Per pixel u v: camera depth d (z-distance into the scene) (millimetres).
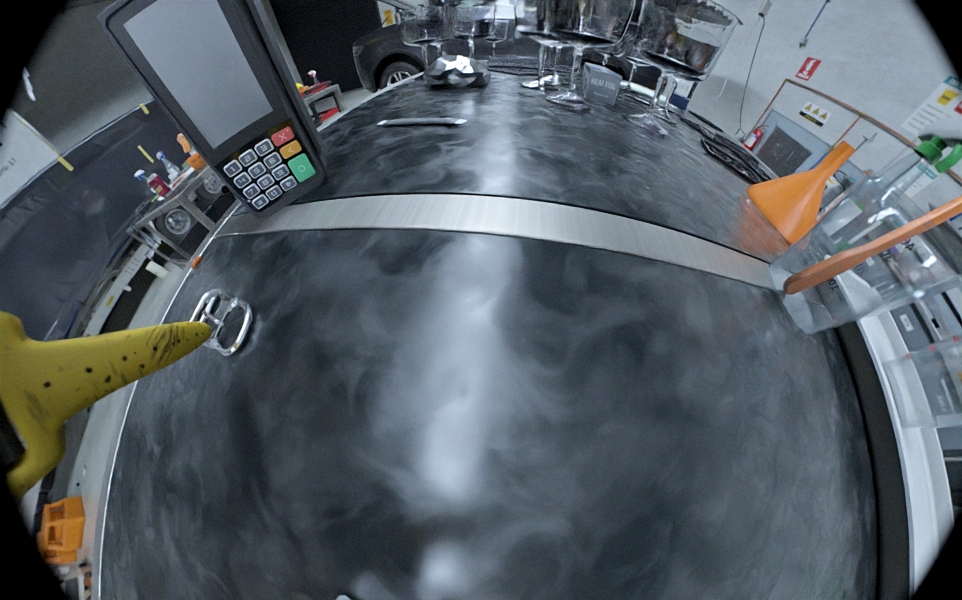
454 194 120
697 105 2373
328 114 1733
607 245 99
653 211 115
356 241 102
